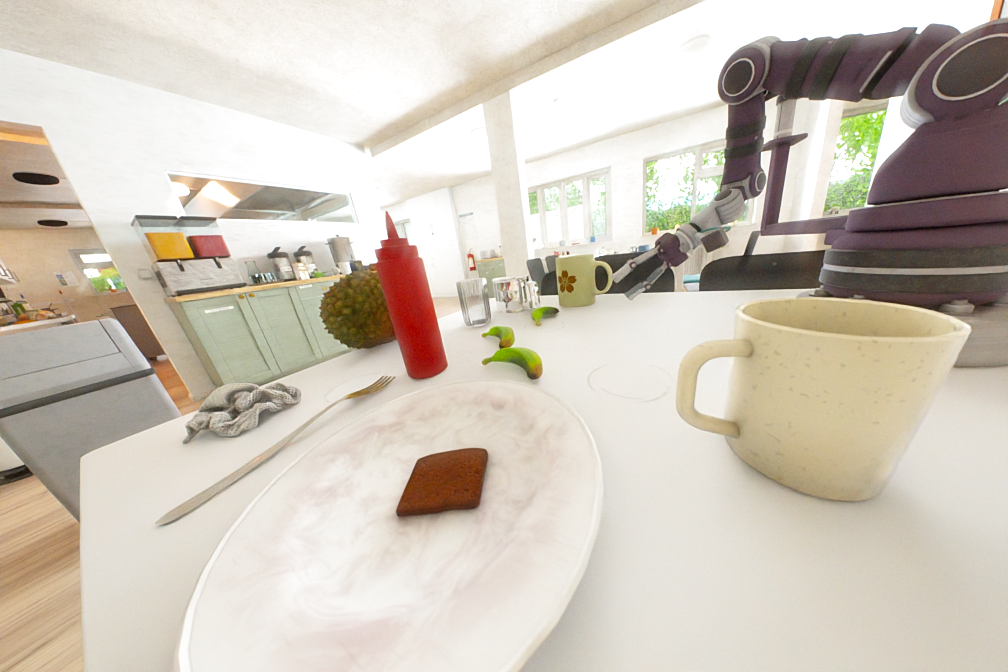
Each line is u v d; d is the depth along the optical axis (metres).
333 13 1.493
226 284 1.991
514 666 0.075
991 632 0.076
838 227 0.372
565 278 0.598
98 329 0.941
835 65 0.247
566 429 0.179
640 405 0.223
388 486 0.163
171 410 1.032
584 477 0.139
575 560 0.101
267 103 2.180
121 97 1.691
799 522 0.119
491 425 0.212
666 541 0.120
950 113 0.202
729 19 1.873
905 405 0.100
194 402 2.067
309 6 1.430
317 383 0.352
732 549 0.113
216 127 2.110
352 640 0.087
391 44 1.773
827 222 0.389
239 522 0.133
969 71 0.187
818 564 0.103
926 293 0.222
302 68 1.866
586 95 2.701
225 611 0.096
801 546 0.110
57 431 0.805
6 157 2.164
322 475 0.166
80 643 0.622
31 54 1.385
